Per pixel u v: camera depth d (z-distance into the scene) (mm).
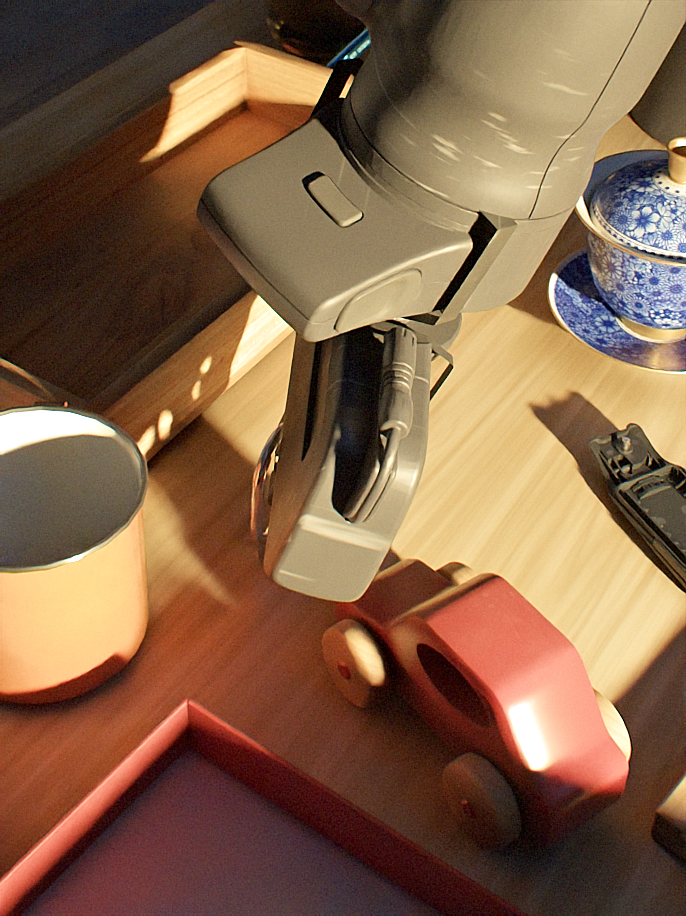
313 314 475
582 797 507
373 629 562
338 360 531
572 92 465
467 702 531
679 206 704
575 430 706
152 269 775
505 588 542
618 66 463
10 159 874
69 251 784
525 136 478
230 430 694
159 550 631
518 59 458
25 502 607
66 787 535
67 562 520
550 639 524
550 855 522
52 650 545
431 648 542
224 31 1018
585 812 513
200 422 697
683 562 633
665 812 521
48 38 2548
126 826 520
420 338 552
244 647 591
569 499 668
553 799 502
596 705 522
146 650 587
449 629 525
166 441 678
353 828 507
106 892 499
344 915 497
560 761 511
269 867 510
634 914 505
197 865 509
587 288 778
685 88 905
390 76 496
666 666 594
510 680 509
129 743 552
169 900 498
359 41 909
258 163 504
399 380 506
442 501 663
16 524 611
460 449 691
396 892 505
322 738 558
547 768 508
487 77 464
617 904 508
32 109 2353
